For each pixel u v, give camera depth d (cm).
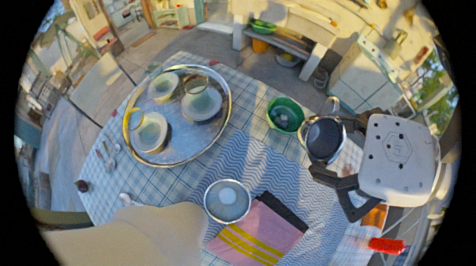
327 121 17.1
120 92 123.7
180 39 175.6
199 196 24.5
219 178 26.4
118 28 269.2
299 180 27.1
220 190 24.8
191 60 41.7
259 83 38.4
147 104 32.6
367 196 8.2
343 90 115.1
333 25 69.8
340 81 109.8
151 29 209.2
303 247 19.8
